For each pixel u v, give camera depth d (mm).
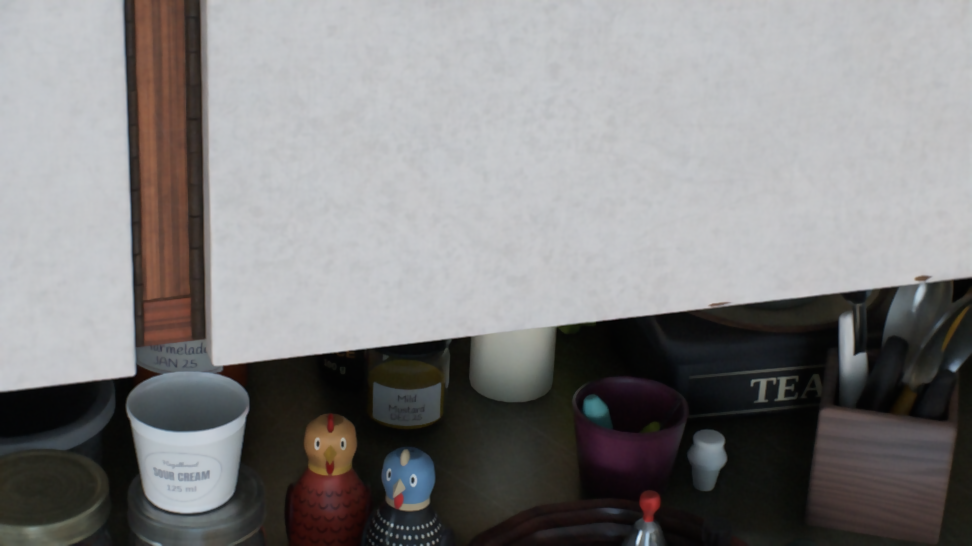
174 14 865
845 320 1277
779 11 931
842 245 1000
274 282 912
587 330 1479
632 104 928
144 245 908
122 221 877
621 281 969
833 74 955
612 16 906
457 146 910
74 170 860
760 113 952
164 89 879
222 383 1066
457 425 1358
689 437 1357
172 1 863
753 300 998
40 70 836
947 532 1273
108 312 894
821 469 1254
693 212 964
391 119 895
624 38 912
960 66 975
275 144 883
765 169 966
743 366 1358
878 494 1253
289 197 896
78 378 903
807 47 944
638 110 931
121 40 841
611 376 1423
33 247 869
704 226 970
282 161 887
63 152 855
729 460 1335
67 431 1205
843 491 1257
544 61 905
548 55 904
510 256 944
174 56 874
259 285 911
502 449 1334
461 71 895
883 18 949
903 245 1011
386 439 1338
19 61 832
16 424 1192
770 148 962
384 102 890
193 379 1069
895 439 1235
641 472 1266
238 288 908
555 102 916
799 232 988
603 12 903
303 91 876
